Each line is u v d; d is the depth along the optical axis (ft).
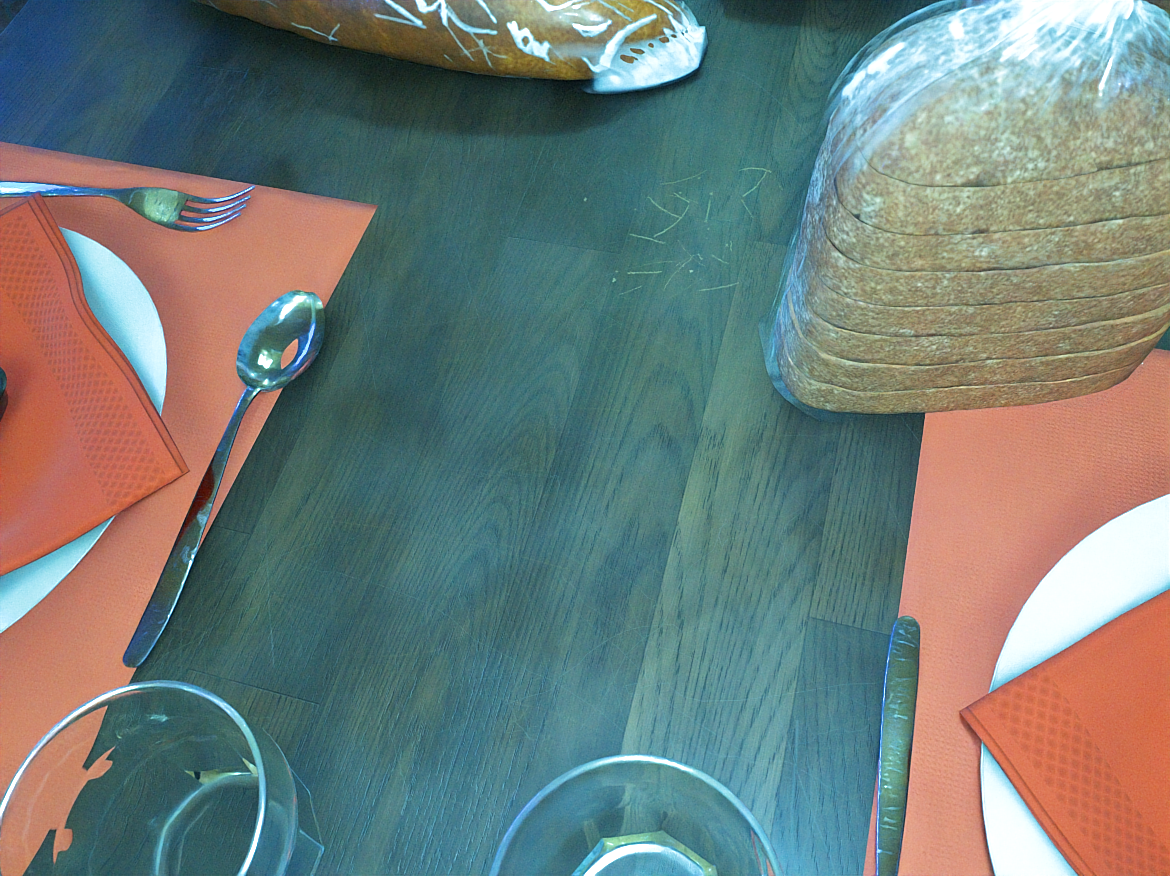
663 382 1.462
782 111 1.726
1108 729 1.103
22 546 1.317
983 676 1.203
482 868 1.144
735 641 1.254
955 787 1.142
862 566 1.289
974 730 1.091
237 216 1.637
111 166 1.807
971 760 1.155
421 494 1.402
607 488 1.381
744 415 1.421
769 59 1.797
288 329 1.568
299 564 1.363
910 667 1.210
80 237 1.613
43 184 1.762
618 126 1.744
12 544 1.323
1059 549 1.276
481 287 1.585
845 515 1.328
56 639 1.338
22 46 2.015
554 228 1.635
